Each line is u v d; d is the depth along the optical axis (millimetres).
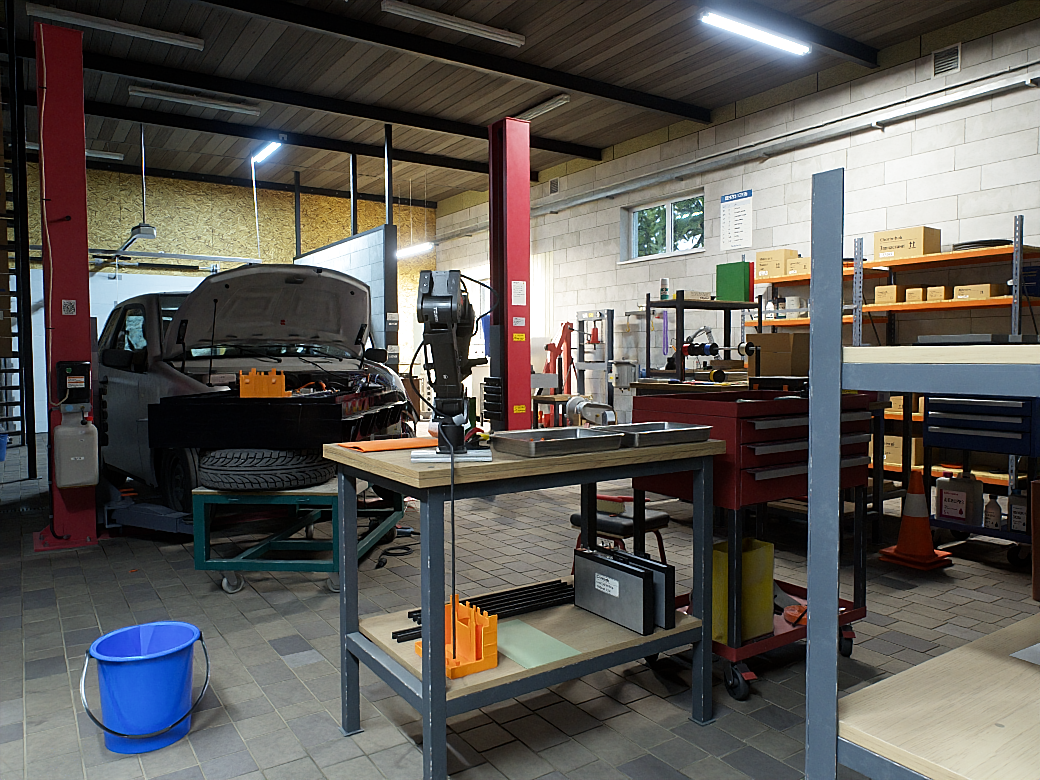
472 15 5894
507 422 5827
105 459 5685
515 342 5829
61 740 2053
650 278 9094
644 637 1984
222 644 2731
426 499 1620
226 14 5851
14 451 8393
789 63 6910
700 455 2050
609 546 2234
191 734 2081
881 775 823
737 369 5780
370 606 3135
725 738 2041
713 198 8240
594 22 6033
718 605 2357
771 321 7033
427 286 1580
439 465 1663
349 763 1928
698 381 5231
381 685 2383
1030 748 804
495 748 2000
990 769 764
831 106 7027
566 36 6292
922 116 6329
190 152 9791
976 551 3940
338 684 2393
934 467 5901
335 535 3212
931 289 5857
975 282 6016
